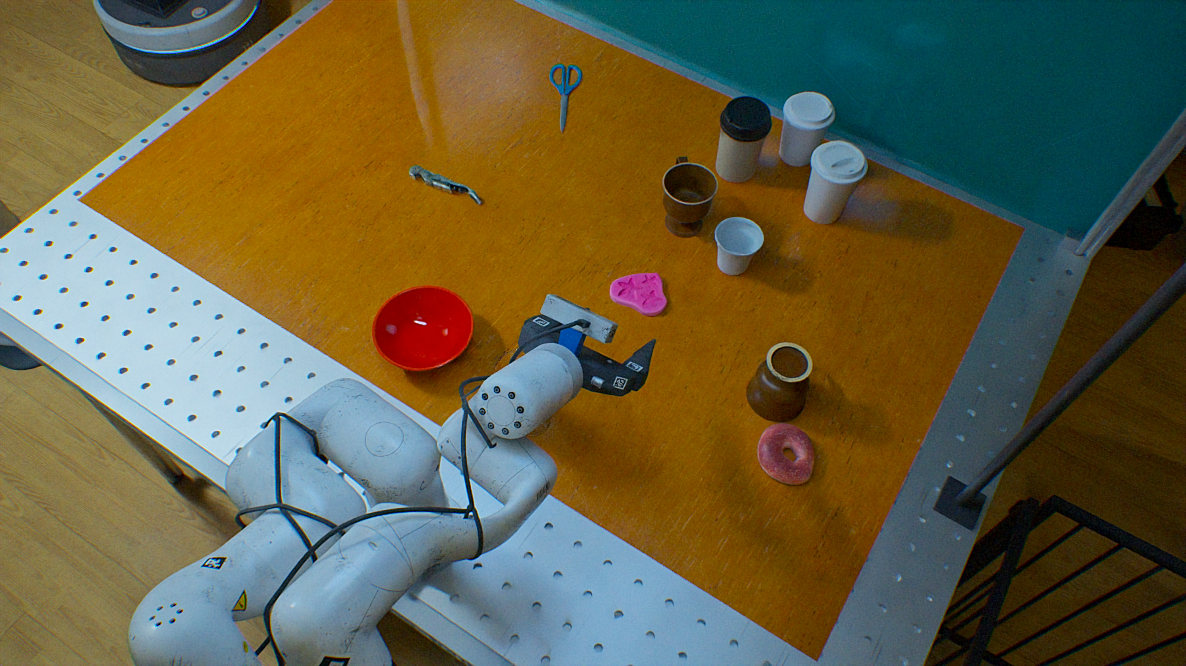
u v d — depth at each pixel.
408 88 1.750
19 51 3.056
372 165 1.638
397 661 2.006
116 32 2.816
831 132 1.716
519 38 1.840
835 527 1.283
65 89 2.962
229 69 1.767
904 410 1.390
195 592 0.822
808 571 1.247
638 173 1.645
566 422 1.363
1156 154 1.356
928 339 1.463
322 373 1.398
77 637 2.015
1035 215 1.594
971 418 1.386
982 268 1.546
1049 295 1.520
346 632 0.808
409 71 1.777
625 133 1.700
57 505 2.182
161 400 1.365
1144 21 1.256
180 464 2.249
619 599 1.219
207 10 2.835
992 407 1.398
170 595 0.813
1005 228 1.597
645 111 1.734
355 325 1.448
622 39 1.844
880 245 1.568
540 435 1.350
